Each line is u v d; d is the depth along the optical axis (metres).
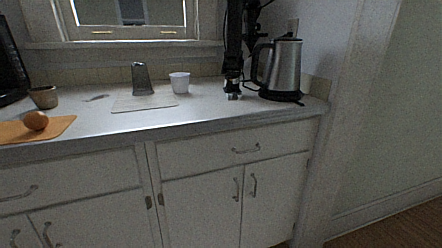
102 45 0.913
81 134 0.513
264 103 0.735
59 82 0.959
